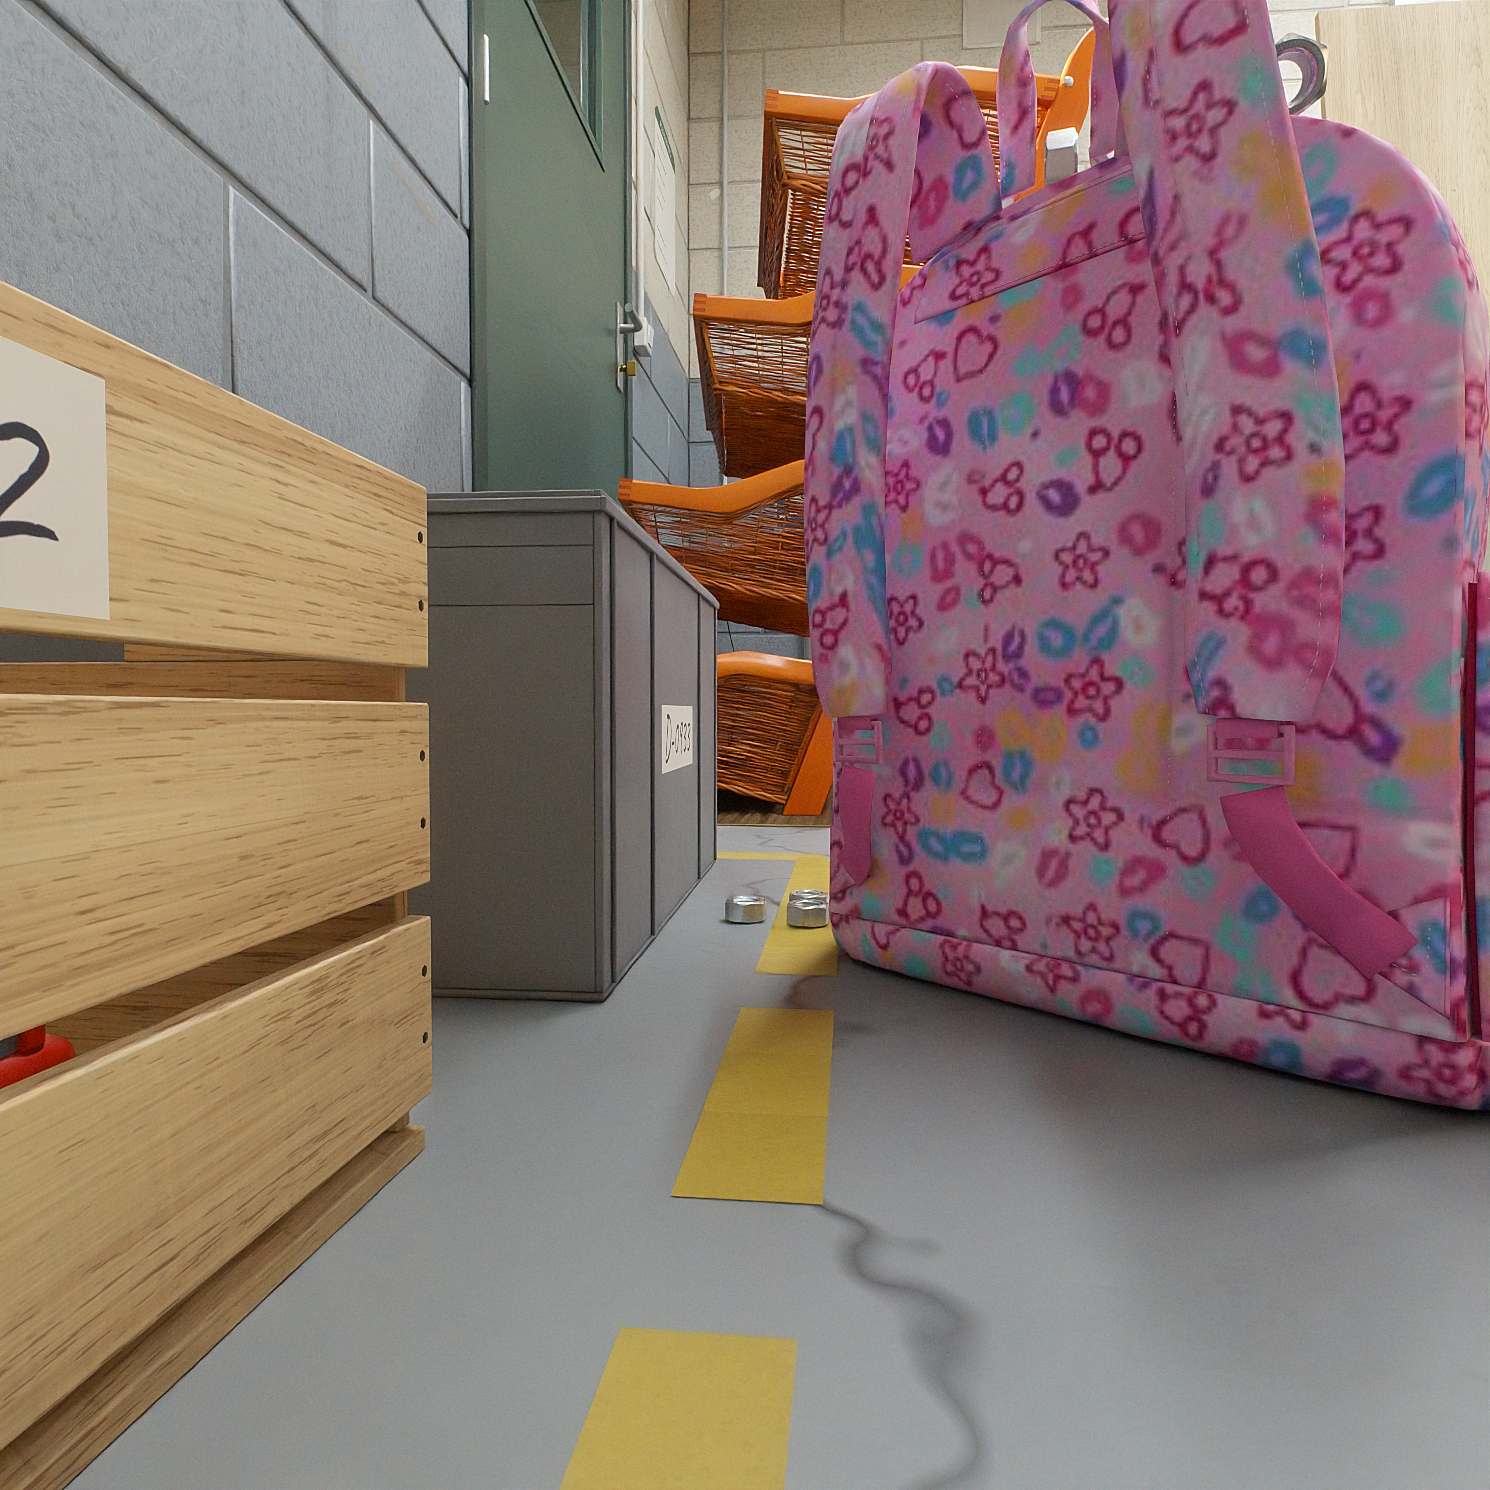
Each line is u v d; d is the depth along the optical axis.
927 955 0.552
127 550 0.209
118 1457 0.207
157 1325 0.237
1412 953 0.377
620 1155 0.348
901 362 0.559
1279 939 0.413
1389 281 0.379
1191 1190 0.323
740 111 3.148
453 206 1.317
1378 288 0.381
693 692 0.856
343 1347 0.243
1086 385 0.473
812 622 0.559
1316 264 0.354
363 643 0.303
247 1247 0.272
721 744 1.503
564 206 1.824
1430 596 0.372
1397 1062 0.386
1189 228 0.381
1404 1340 0.246
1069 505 0.481
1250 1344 0.244
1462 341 0.366
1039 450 0.493
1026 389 0.498
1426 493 0.372
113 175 0.713
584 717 0.525
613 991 0.552
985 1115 0.383
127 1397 0.214
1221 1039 0.433
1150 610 0.452
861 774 0.545
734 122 3.151
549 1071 0.429
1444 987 0.370
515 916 0.532
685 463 3.144
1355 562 0.389
